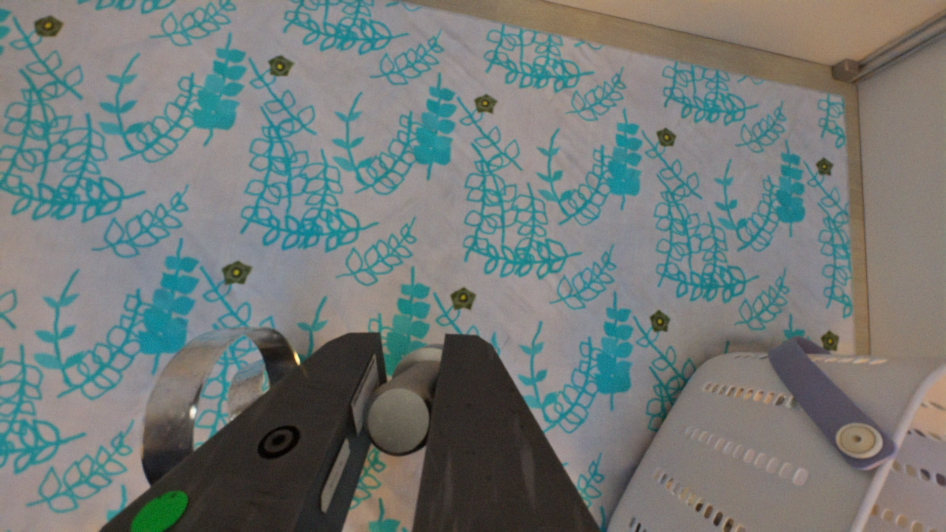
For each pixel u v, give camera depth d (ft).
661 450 1.095
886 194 1.406
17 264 1.040
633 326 1.275
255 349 1.098
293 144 1.193
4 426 0.985
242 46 1.212
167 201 1.118
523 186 1.285
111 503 0.997
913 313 1.281
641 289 1.297
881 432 0.607
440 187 1.243
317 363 0.323
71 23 1.146
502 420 0.271
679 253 1.336
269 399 0.284
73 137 1.104
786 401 0.836
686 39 1.468
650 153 1.373
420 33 1.307
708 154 1.408
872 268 1.423
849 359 0.828
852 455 0.615
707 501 0.844
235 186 1.151
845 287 1.417
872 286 1.416
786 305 1.370
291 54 1.231
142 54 1.164
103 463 1.007
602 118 1.364
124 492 1.005
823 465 0.675
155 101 1.151
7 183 1.063
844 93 1.546
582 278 1.271
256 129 1.183
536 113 1.329
